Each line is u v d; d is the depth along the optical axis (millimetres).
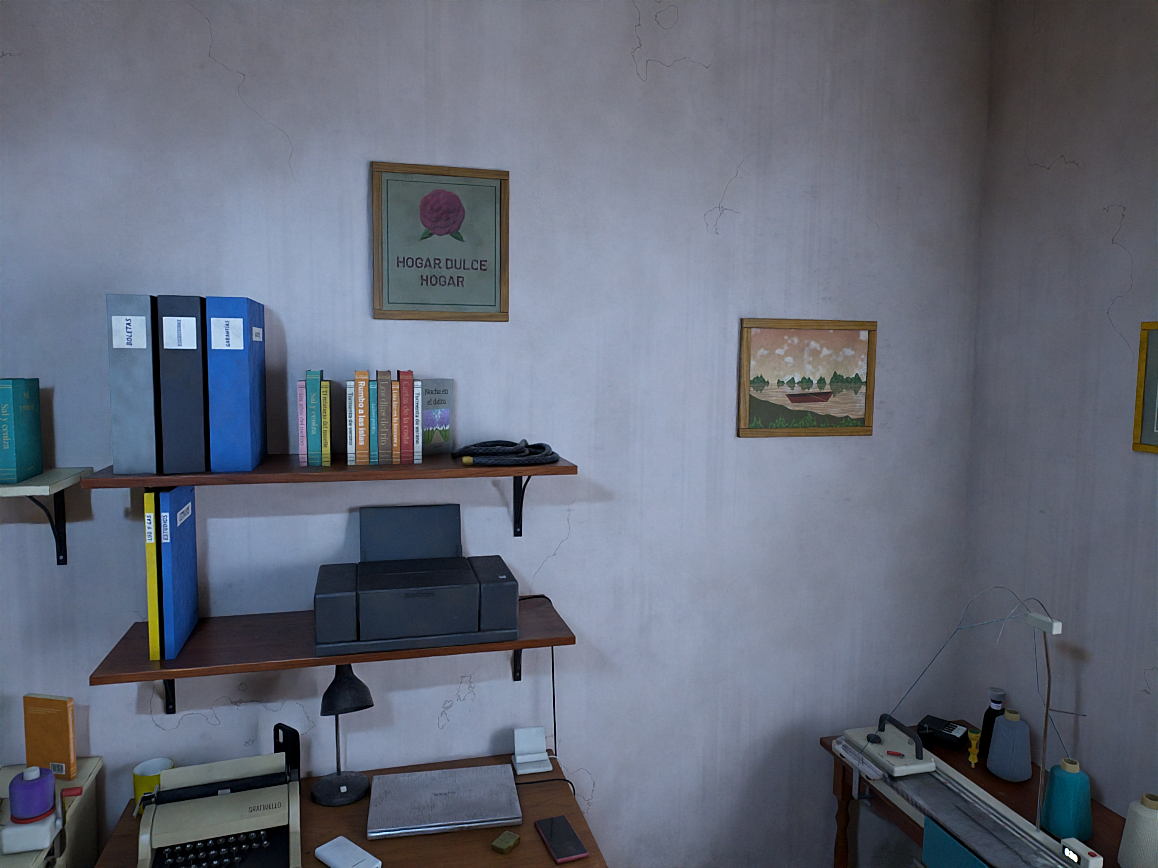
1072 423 2038
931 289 2304
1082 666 2018
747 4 2086
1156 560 1826
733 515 2205
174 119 1770
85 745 1835
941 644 2421
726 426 2176
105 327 1771
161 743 1877
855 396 2255
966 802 1830
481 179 1938
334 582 1696
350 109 1861
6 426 1539
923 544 2373
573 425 2066
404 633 1658
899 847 2447
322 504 1923
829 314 2227
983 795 1843
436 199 1915
